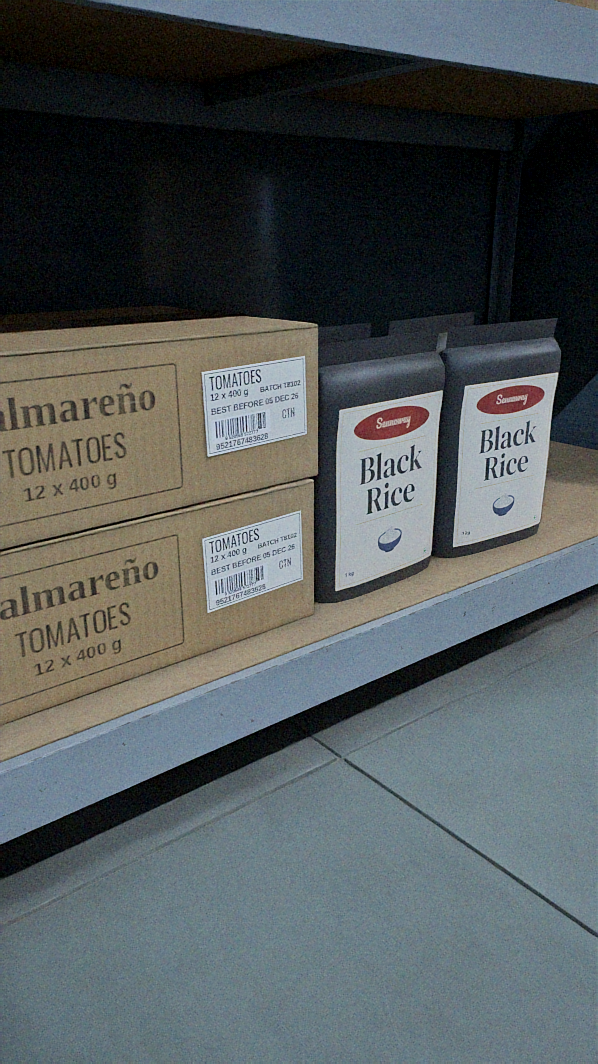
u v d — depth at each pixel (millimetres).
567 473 1211
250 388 657
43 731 593
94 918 590
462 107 1185
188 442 634
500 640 982
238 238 1096
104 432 588
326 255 1193
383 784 728
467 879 622
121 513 614
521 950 562
